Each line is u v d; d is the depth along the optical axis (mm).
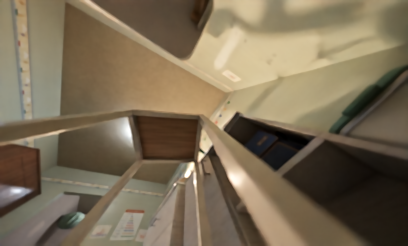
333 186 330
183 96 2329
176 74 2110
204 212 364
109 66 1903
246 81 1370
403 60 399
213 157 644
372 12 375
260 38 675
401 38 404
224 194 382
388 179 304
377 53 472
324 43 539
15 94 1491
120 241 1957
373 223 294
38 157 1683
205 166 618
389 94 220
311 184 303
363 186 334
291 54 686
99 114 312
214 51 1040
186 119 587
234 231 273
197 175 549
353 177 320
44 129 194
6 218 1666
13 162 1428
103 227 2030
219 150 175
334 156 253
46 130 197
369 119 235
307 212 62
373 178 325
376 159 195
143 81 2087
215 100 2473
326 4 406
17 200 1719
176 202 648
